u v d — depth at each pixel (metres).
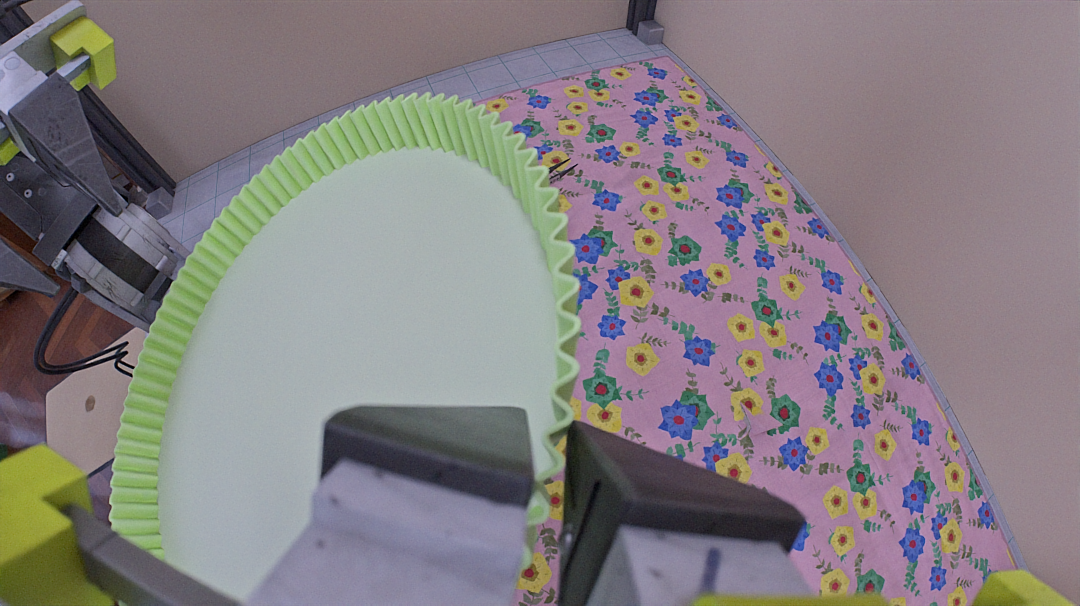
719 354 0.346
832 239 0.394
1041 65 0.150
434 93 0.516
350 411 0.051
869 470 0.290
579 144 0.460
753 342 0.350
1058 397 0.195
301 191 0.236
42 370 0.230
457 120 0.162
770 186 0.427
